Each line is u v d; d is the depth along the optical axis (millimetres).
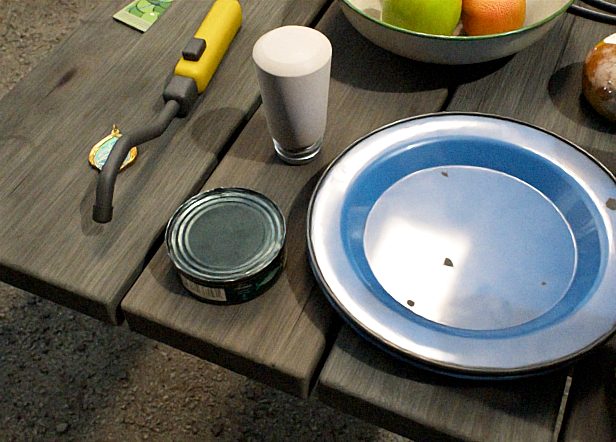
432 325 470
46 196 588
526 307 492
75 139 628
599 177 539
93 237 560
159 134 597
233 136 633
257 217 527
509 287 503
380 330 464
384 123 626
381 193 562
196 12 737
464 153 576
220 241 515
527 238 529
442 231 536
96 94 664
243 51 695
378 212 551
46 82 1156
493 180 566
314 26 735
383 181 563
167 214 572
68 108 1115
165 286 528
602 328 459
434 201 555
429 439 472
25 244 558
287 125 554
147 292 526
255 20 725
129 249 551
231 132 629
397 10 639
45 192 591
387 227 541
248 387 1289
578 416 455
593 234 514
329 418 1245
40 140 1074
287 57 515
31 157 616
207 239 517
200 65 641
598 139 603
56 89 1144
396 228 540
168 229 520
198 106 649
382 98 646
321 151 608
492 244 527
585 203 529
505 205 550
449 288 504
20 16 2014
